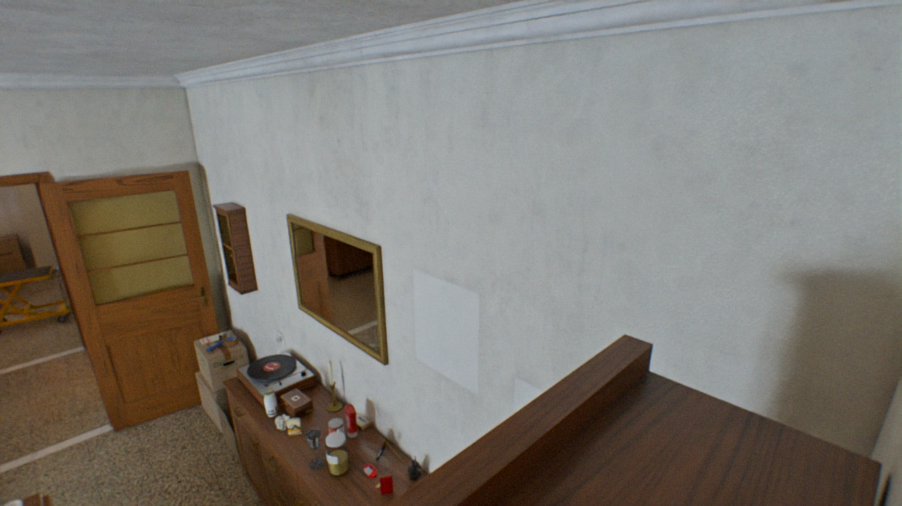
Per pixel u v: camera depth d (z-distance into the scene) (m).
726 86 0.924
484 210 1.501
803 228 0.884
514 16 1.180
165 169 3.563
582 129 1.180
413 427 2.162
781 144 0.879
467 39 1.333
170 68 2.834
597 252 1.231
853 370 0.875
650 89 1.034
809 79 0.824
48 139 3.038
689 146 1.002
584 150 1.190
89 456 3.417
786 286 0.927
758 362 0.999
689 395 0.694
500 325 1.571
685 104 0.988
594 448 0.592
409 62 1.600
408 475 2.135
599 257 1.231
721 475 0.543
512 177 1.385
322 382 2.856
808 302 0.905
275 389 2.666
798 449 0.580
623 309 1.213
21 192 6.795
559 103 1.211
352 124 1.948
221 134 3.166
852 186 0.815
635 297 1.180
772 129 0.884
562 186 1.264
